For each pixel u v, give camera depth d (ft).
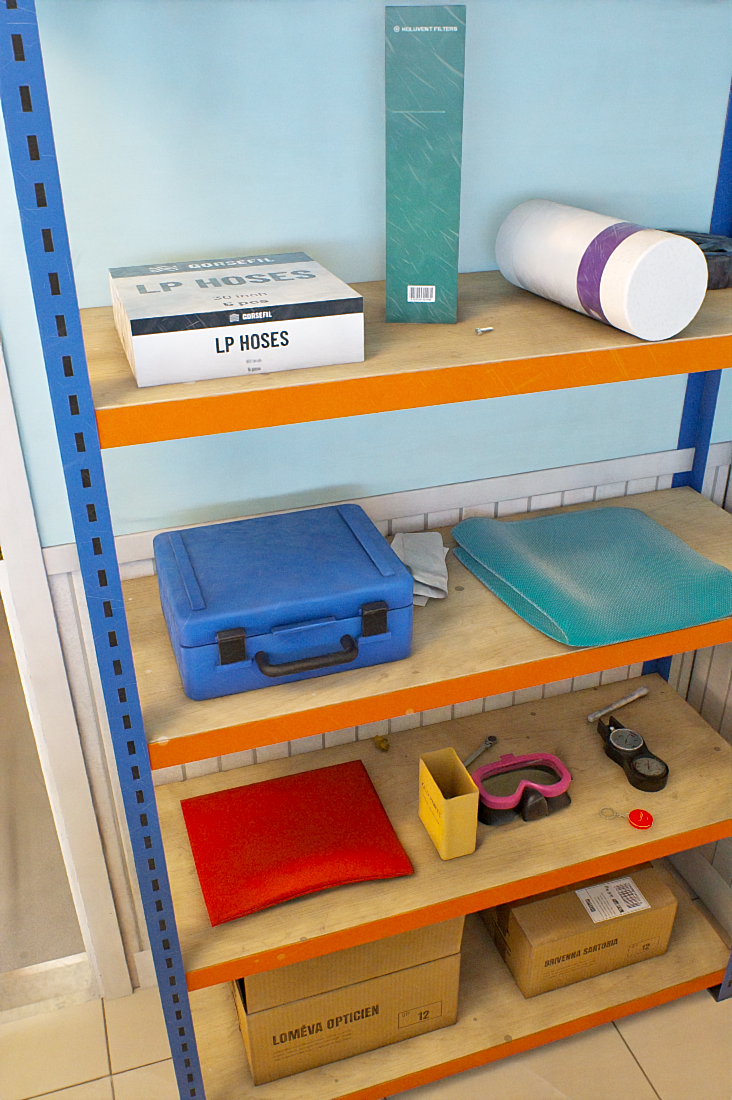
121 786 3.689
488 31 4.088
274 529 4.323
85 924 5.725
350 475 4.884
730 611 4.351
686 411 5.358
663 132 4.559
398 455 4.919
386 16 3.265
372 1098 5.248
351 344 3.324
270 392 3.150
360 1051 5.348
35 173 2.622
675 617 4.304
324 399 3.223
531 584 4.421
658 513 5.286
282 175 4.099
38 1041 5.794
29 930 6.525
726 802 5.202
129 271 3.643
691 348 3.602
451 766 5.055
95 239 3.978
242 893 4.561
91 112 3.753
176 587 3.890
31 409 4.218
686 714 5.870
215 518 4.754
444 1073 5.359
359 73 4.004
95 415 2.999
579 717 5.861
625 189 4.635
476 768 5.474
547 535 5.004
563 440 5.203
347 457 4.831
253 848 4.901
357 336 3.317
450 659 4.105
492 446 5.075
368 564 4.036
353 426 4.762
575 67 4.280
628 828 5.047
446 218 3.575
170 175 3.955
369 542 4.178
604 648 4.189
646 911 5.625
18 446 4.239
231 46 3.802
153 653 4.167
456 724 5.819
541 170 4.456
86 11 3.586
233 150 3.988
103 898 5.626
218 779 5.417
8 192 3.790
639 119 4.490
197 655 3.752
